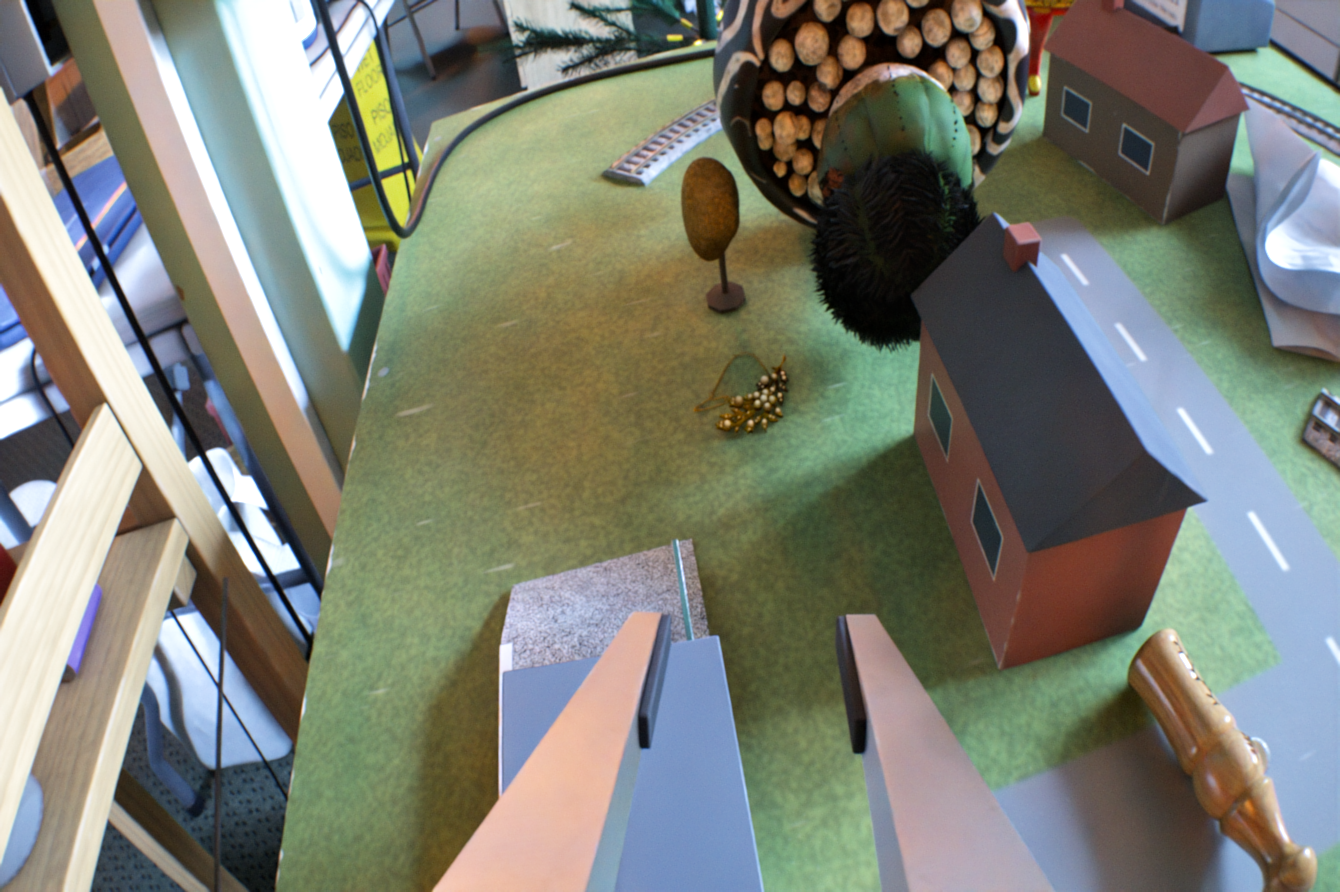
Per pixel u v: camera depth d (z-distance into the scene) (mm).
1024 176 420
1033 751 217
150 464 385
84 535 323
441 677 278
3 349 544
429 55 3370
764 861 216
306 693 284
